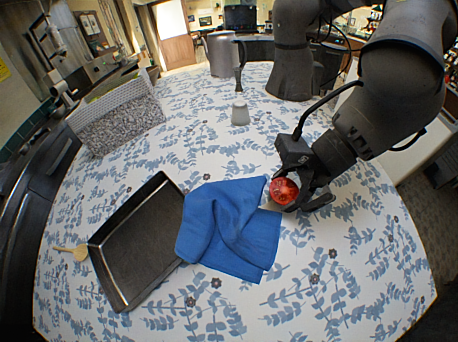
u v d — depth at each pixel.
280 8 0.281
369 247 0.212
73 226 0.276
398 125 0.106
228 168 0.361
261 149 0.391
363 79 0.122
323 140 0.195
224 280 0.218
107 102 0.336
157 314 0.176
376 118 0.121
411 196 0.884
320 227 0.258
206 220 0.238
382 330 0.100
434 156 0.461
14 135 0.313
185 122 0.497
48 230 0.258
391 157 0.773
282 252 0.240
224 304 0.192
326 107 0.514
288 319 0.166
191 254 0.210
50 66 0.482
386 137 0.122
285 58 0.434
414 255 0.165
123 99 0.363
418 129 0.094
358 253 0.211
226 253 0.245
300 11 0.265
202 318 0.177
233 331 0.161
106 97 0.326
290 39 0.358
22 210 0.210
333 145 0.179
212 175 0.353
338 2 0.179
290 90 0.512
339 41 1.202
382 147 0.133
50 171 0.382
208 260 0.237
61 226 0.273
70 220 0.287
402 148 0.147
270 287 0.205
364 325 0.122
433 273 0.404
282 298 0.190
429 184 0.899
